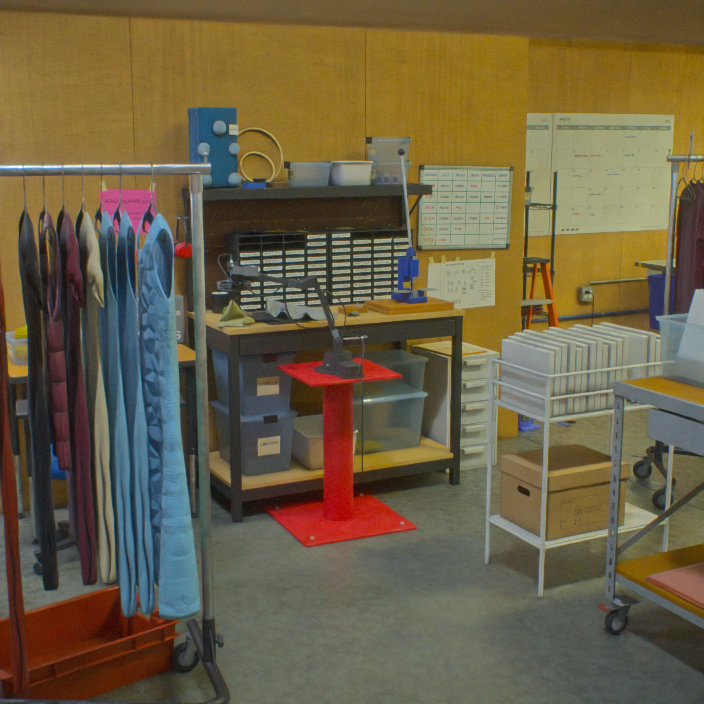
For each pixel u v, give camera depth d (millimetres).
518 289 6067
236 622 3825
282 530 4739
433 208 5709
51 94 4721
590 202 8630
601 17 911
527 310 7258
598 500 4110
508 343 4100
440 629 3768
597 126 8529
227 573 4263
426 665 3507
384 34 5408
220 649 3620
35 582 4177
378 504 5043
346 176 5174
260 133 5198
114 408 2833
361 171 5207
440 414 5560
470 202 5809
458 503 5093
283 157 5274
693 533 4696
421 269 5750
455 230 5796
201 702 3276
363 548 4526
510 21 875
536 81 8199
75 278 2636
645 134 8767
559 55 8254
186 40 4953
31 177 4744
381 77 5442
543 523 3960
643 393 3461
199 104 5034
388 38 5422
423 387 5694
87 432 2755
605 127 8567
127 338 2801
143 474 2825
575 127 8432
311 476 4977
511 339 4135
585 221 8641
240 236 5052
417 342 5820
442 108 5636
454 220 5782
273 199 5268
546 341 3989
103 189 4897
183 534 2831
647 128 8765
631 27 925
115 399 2821
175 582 2840
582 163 8525
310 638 3700
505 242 5960
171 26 4910
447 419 5507
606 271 8842
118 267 2966
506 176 5886
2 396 2679
